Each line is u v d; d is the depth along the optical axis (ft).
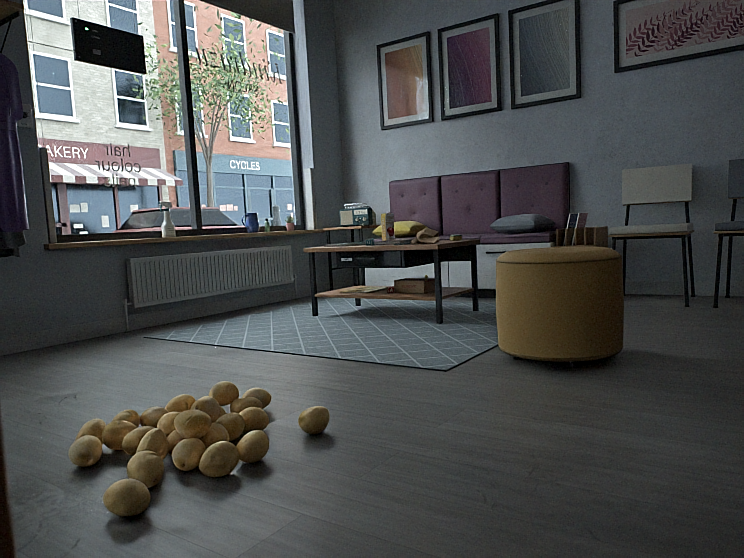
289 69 16.061
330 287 16.204
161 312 12.169
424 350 8.249
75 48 10.981
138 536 3.559
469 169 14.906
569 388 6.131
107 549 3.428
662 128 12.294
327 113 16.623
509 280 7.099
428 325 10.249
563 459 4.351
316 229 15.986
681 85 12.010
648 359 7.157
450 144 15.135
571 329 6.718
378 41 16.043
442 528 3.462
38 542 3.551
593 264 6.676
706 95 11.778
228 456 4.319
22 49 9.923
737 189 11.279
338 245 11.685
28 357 9.391
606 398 5.733
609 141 12.919
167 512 3.849
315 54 16.168
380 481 4.144
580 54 13.058
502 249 12.995
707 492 3.728
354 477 4.233
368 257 11.091
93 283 10.995
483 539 3.319
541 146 13.792
